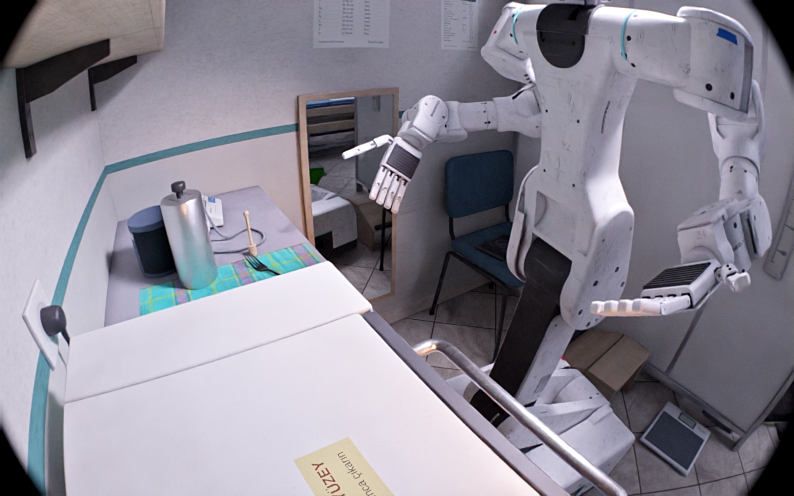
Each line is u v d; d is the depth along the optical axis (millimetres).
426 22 1359
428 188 1733
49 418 251
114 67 781
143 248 723
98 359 260
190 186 1154
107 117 892
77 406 210
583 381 1121
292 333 319
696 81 332
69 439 180
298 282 384
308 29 1140
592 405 978
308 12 1110
